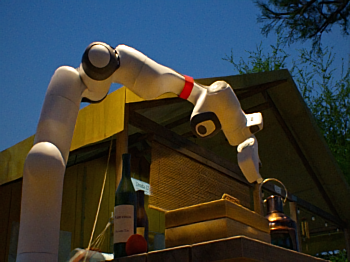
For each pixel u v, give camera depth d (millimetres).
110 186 7546
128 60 1348
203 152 4724
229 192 5086
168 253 1021
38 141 1243
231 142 1385
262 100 6991
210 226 1015
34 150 1107
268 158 7789
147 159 8856
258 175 1352
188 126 7857
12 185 6029
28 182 1112
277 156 7703
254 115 1387
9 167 4282
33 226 1109
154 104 4350
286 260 1051
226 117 1338
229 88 1332
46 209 1124
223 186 4984
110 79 1324
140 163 8283
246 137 1362
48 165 1098
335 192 7950
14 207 5983
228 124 1352
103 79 1283
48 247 1111
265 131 7393
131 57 1352
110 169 7634
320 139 6998
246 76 5193
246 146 1405
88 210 7036
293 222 1545
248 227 1085
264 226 1174
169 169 4236
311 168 7688
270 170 7988
